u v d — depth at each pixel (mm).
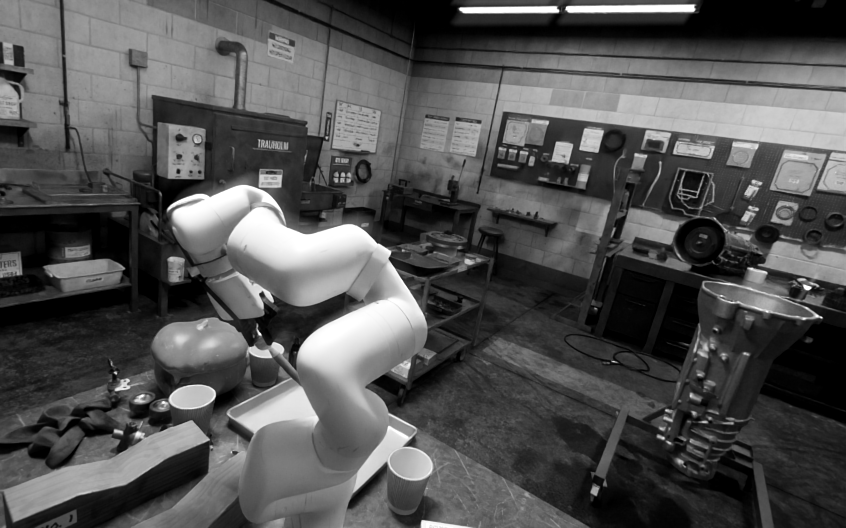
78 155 3454
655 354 4334
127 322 3259
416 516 976
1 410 2218
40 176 3243
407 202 6177
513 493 1090
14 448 974
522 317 4722
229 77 4287
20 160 3175
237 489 861
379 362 495
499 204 6078
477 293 5255
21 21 2978
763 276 4008
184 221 650
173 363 1134
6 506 756
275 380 1370
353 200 6305
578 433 2844
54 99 3237
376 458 1127
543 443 2684
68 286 3038
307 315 3888
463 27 6032
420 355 3053
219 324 1274
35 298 2892
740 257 4139
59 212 2836
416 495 954
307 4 4773
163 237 3413
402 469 1031
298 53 4853
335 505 659
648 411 3254
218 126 3311
